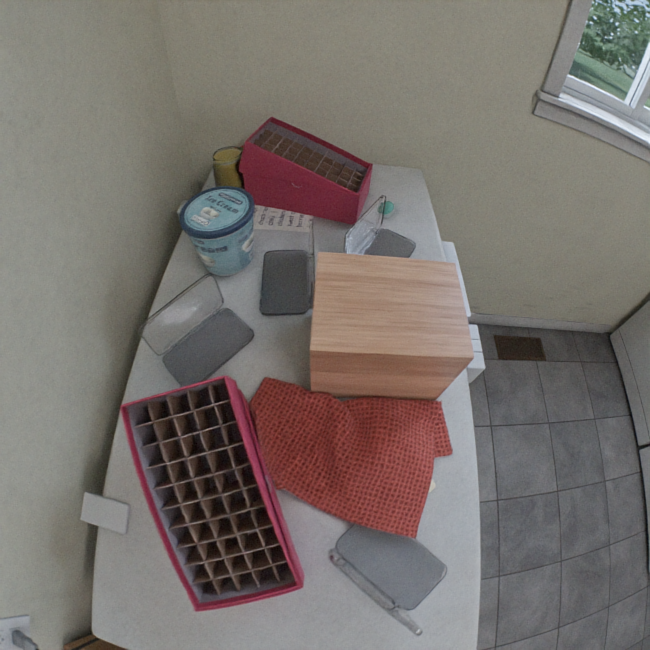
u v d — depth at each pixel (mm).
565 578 958
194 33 570
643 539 979
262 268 633
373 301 414
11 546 277
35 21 214
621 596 846
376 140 849
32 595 281
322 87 718
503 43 544
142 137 616
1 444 306
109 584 336
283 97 745
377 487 422
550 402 1392
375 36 589
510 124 739
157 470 358
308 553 390
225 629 325
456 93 693
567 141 736
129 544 374
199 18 537
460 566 376
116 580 342
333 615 344
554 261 1185
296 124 816
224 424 353
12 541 283
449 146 837
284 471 441
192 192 956
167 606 333
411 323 399
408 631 329
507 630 871
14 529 294
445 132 800
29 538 320
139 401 324
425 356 379
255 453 381
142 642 296
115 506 396
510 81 630
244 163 639
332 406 468
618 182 800
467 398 510
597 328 1567
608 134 660
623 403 1375
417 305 413
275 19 557
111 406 609
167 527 319
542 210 980
